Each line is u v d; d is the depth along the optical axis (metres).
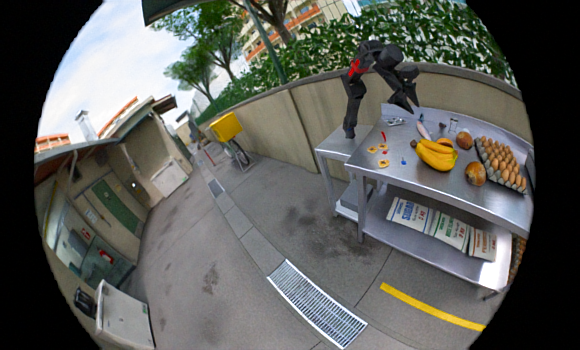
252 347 0.617
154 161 3.780
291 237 1.379
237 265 1.323
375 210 0.960
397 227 0.780
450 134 0.408
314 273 1.019
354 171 0.574
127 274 1.586
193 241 1.849
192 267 1.461
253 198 2.103
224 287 1.148
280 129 1.951
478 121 0.261
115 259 1.410
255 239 1.520
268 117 1.958
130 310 0.618
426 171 0.373
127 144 2.968
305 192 1.788
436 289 0.445
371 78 0.716
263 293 1.012
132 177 3.164
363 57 0.346
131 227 2.482
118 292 0.656
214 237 1.767
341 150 0.796
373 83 0.731
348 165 0.580
